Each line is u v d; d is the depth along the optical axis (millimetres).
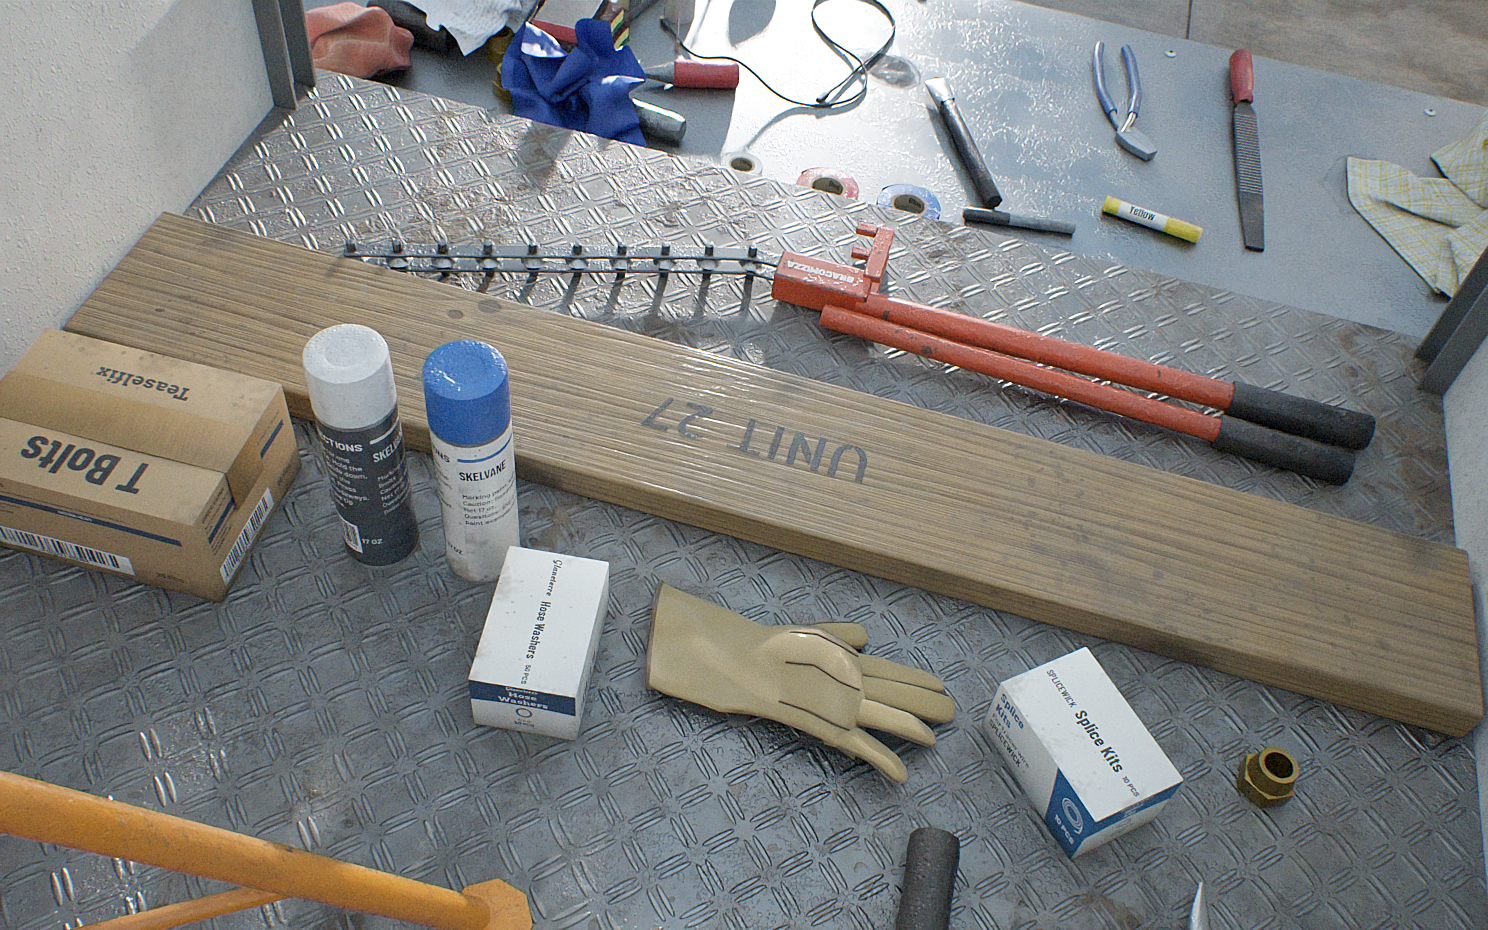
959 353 1353
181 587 1129
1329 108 1836
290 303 1309
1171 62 1875
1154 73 1855
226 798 1027
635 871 1017
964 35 1876
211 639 1112
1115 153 1732
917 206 1622
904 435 1265
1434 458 1355
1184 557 1200
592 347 1304
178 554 1089
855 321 1368
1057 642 1178
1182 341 1433
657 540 1213
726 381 1290
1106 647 1179
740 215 1503
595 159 1545
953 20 1898
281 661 1105
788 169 1658
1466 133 1825
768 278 1423
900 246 1492
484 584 1168
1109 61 1864
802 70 1792
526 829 1031
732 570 1198
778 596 1185
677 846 1032
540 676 1036
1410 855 1077
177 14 1332
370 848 1011
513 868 1011
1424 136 1812
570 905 996
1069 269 1491
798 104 1740
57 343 1156
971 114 1760
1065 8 3439
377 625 1133
